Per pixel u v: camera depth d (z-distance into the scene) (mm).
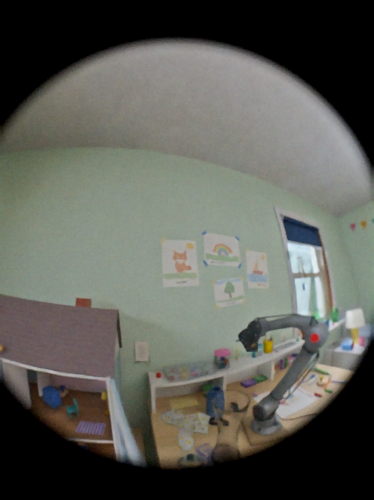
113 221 882
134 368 677
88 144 980
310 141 831
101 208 886
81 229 818
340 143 734
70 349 380
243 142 1005
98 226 850
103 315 524
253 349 579
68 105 628
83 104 653
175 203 1026
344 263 1582
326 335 269
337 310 1145
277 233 1224
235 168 1300
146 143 1054
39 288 660
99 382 566
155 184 1034
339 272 1456
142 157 1087
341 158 867
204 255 966
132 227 902
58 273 715
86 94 593
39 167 844
